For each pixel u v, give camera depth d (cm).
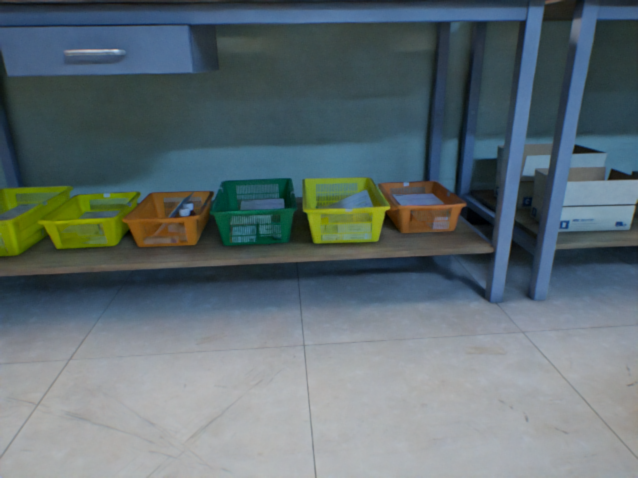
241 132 188.3
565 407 99.6
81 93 178.1
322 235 141.6
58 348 123.8
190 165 191.4
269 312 139.9
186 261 131.9
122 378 111.4
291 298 148.0
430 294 149.0
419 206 144.6
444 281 157.6
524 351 119.0
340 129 191.2
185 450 90.2
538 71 189.3
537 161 164.9
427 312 138.3
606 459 86.5
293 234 151.3
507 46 184.8
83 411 101.0
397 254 136.5
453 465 85.8
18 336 129.7
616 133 201.6
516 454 88.0
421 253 137.0
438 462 86.5
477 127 195.6
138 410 101.0
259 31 175.4
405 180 201.4
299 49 178.8
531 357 116.6
